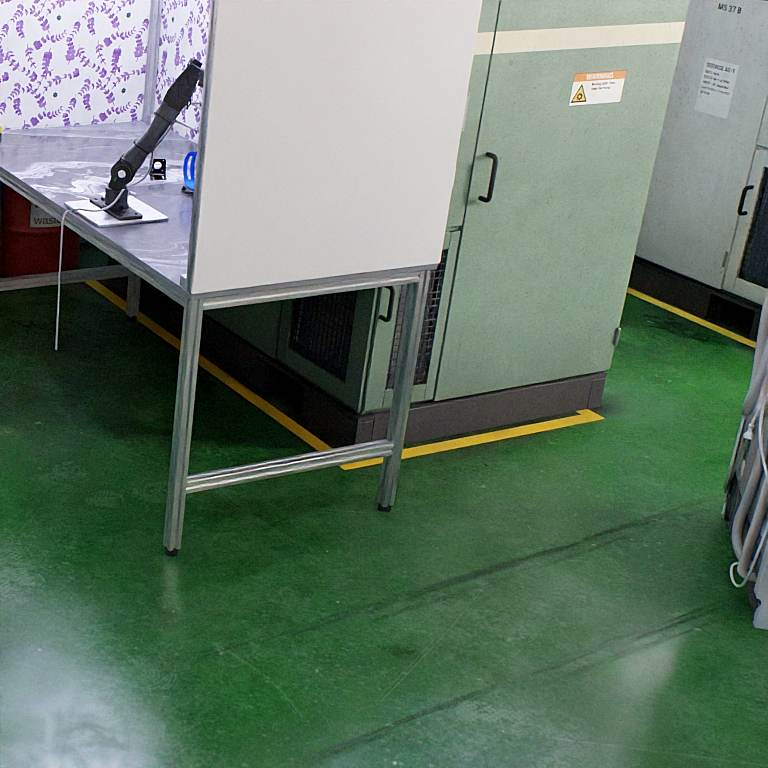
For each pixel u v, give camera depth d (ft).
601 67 13.665
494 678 10.837
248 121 10.871
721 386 16.169
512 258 14.112
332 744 10.037
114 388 15.463
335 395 14.331
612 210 14.451
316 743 10.040
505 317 14.378
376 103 11.297
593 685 10.805
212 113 10.714
